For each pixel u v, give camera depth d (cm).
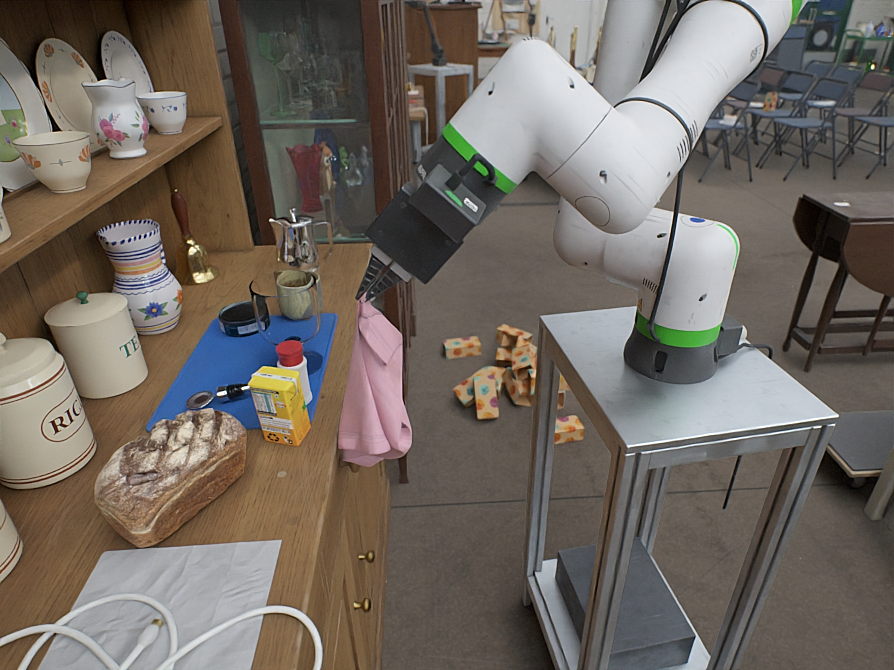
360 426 77.7
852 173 537.1
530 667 143.7
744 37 69.0
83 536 68.0
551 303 312.8
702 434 85.1
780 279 338.3
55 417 72.5
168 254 132.9
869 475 184.5
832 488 195.4
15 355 70.1
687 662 129.0
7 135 80.6
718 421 87.7
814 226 248.2
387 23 163.8
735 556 171.9
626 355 101.8
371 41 131.0
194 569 63.9
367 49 131.7
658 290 90.6
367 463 91.4
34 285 87.3
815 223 247.6
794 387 95.2
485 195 64.3
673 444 84.6
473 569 168.2
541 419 124.9
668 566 168.9
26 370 68.8
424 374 254.7
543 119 60.0
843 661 144.8
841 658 145.4
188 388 93.2
